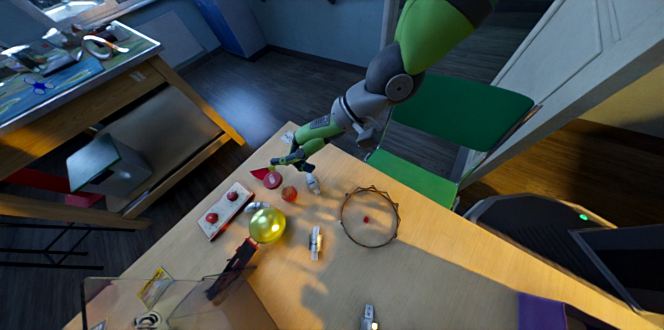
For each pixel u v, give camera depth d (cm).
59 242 143.1
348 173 42.8
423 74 19.4
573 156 102.2
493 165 67.9
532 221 68.6
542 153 106.6
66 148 228.6
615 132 98.8
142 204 123.8
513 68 92.5
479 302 26.3
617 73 34.2
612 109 93.5
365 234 34.5
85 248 134.7
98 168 110.1
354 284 30.5
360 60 176.6
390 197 37.6
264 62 254.1
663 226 45.1
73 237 143.1
